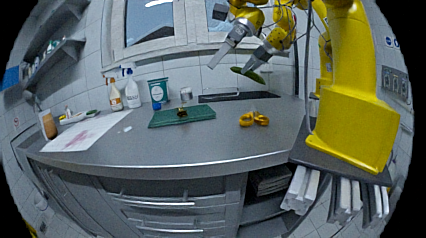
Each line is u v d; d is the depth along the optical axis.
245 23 0.313
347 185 0.069
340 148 0.101
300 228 0.607
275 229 0.571
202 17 0.683
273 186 0.506
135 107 0.633
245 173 0.288
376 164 0.052
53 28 0.334
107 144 0.274
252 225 0.646
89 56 0.599
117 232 0.414
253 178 0.552
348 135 0.090
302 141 0.154
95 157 0.218
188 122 0.365
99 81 0.674
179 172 0.202
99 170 0.198
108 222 0.372
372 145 0.058
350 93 0.088
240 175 0.263
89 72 0.640
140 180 0.267
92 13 0.469
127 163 0.204
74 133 0.370
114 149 0.251
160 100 0.612
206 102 0.569
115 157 0.221
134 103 0.625
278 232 0.543
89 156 0.221
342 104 0.094
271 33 0.398
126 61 0.628
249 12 0.304
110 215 0.329
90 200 0.312
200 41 0.744
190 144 0.256
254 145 0.230
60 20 0.329
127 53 0.729
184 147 0.247
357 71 0.072
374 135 0.055
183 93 0.643
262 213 0.423
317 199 0.382
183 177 0.206
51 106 0.667
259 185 0.486
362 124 0.071
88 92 0.689
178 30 0.707
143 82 0.710
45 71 0.496
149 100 0.751
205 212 0.309
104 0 0.449
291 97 0.571
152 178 0.205
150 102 0.727
